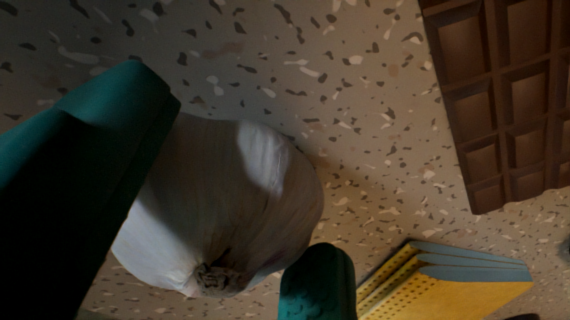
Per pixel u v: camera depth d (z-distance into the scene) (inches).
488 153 5.63
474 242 8.13
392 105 4.77
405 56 4.29
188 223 3.35
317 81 4.23
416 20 3.99
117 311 6.60
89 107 2.46
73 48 3.35
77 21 3.20
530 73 4.71
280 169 3.68
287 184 3.75
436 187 6.31
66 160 2.02
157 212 3.27
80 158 2.09
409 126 5.12
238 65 3.85
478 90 4.70
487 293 8.76
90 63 3.48
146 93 2.79
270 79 4.06
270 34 3.70
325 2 3.61
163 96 2.94
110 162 2.24
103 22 3.26
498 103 5.06
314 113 4.55
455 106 4.76
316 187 4.20
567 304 13.57
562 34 4.44
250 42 3.71
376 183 5.83
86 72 3.53
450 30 3.93
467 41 4.09
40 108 3.67
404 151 5.46
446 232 7.50
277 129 4.58
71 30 3.24
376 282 7.91
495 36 4.26
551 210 7.94
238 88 4.04
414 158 5.63
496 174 6.08
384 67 4.32
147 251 3.35
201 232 3.38
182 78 3.80
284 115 4.46
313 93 4.34
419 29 4.08
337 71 4.20
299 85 4.21
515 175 6.32
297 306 4.25
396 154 5.46
